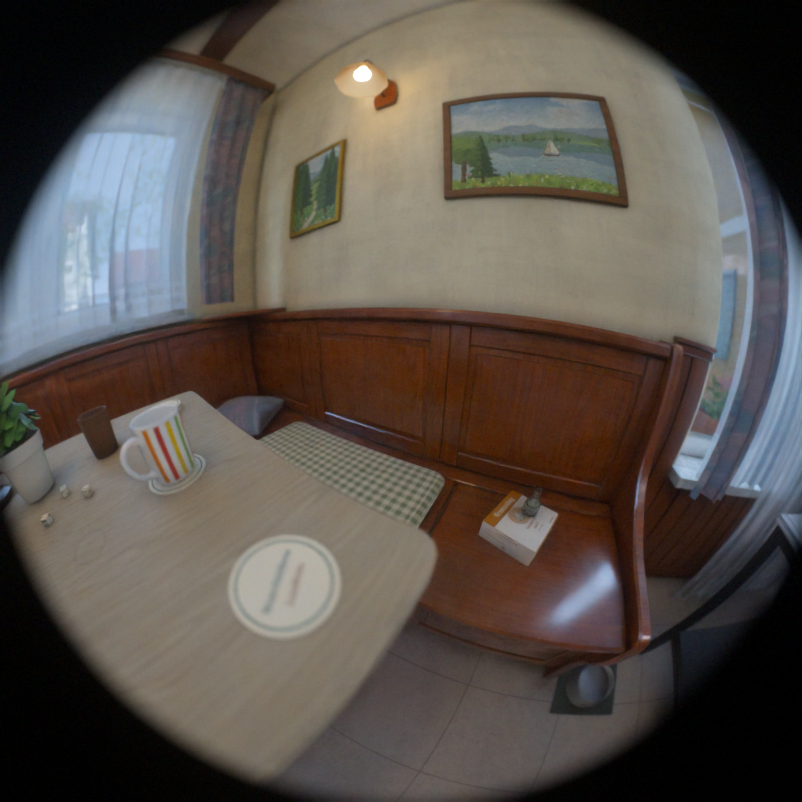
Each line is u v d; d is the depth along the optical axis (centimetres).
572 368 52.3
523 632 26.5
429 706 29.6
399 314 68.7
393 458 77.5
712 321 29.5
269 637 9.7
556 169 39.5
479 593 36.3
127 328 56.1
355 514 23.3
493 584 37.9
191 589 10.9
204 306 93.4
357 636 11.3
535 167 42.1
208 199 63.0
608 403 49.0
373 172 65.1
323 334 90.6
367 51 37.2
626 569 31.3
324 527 21.2
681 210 24.6
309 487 26.7
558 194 42.3
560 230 47.3
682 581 39.3
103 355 46.9
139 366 64.2
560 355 52.6
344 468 70.1
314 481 27.8
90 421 18.2
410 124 51.7
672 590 38.8
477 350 64.0
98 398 46.6
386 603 14.1
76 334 37.3
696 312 32.3
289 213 89.2
